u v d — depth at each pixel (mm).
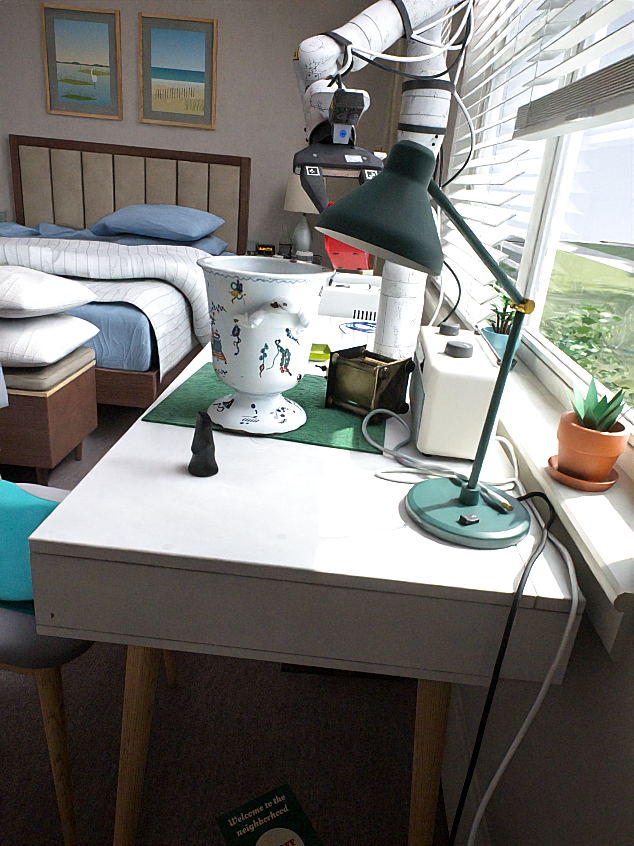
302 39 3834
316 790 1196
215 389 1088
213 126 4025
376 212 507
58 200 4193
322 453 886
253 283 819
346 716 1367
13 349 1872
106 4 3832
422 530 711
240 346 867
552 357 1120
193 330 2916
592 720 656
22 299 1799
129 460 810
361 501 762
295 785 1202
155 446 858
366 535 690
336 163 906
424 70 1125
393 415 989
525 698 859
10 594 941
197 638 662
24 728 1267
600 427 737
